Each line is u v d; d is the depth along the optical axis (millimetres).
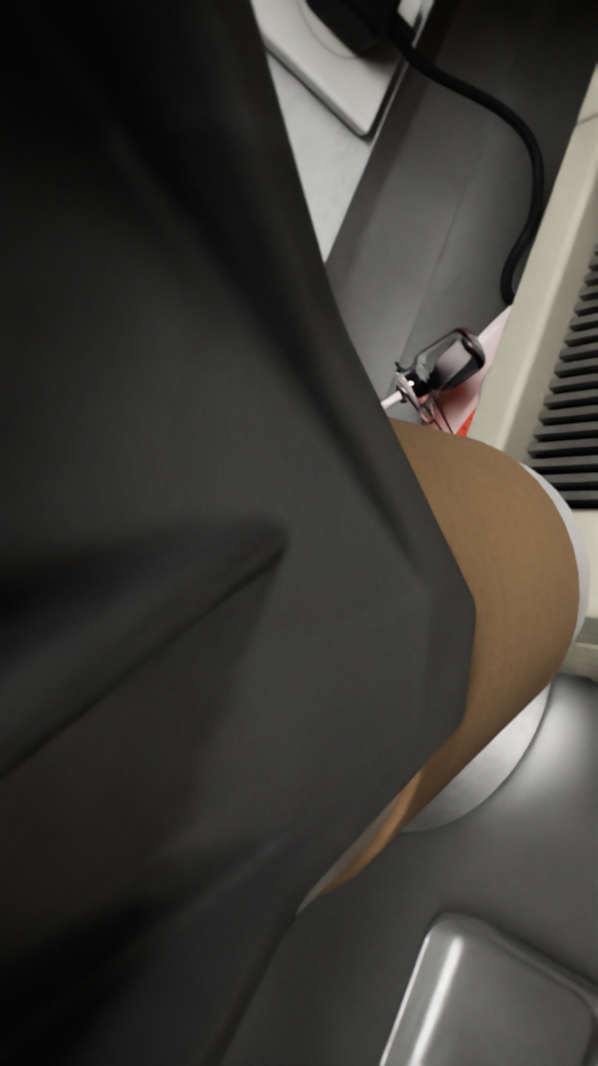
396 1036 296
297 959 367
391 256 495
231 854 50
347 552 53
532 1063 271
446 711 72
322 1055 336
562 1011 271
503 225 482
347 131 430
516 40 550
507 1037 280
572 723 316
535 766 320
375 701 60
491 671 100
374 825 85
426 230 510
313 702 54
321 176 421
